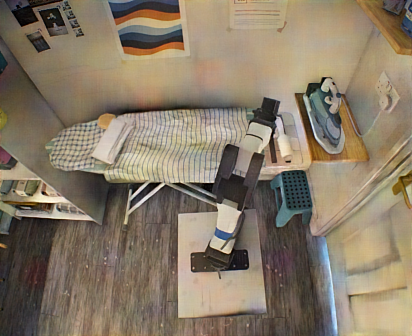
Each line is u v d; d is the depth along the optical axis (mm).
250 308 752
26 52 948
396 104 765
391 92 777
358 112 1047
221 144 1098
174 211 1864
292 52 988
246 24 880
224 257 716
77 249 1741
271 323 1415
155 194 1946
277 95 1208
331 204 1355
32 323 1449
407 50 516
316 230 1602
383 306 912
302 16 843
